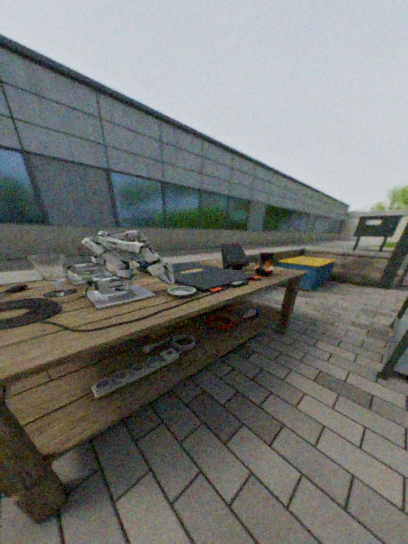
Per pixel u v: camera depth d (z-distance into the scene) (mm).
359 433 632
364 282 2438
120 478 505
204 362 740
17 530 415
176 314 494
